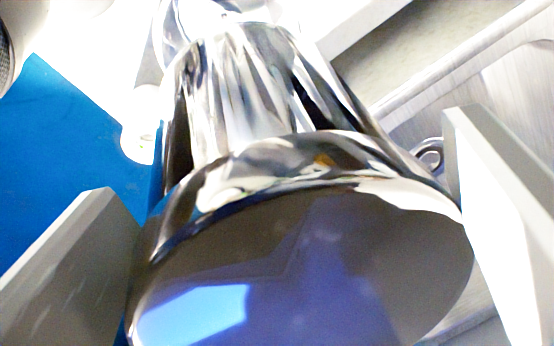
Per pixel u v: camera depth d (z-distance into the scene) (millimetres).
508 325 65
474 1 368
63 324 74
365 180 70
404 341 111
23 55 161
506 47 351
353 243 79
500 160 61
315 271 82
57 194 1302
